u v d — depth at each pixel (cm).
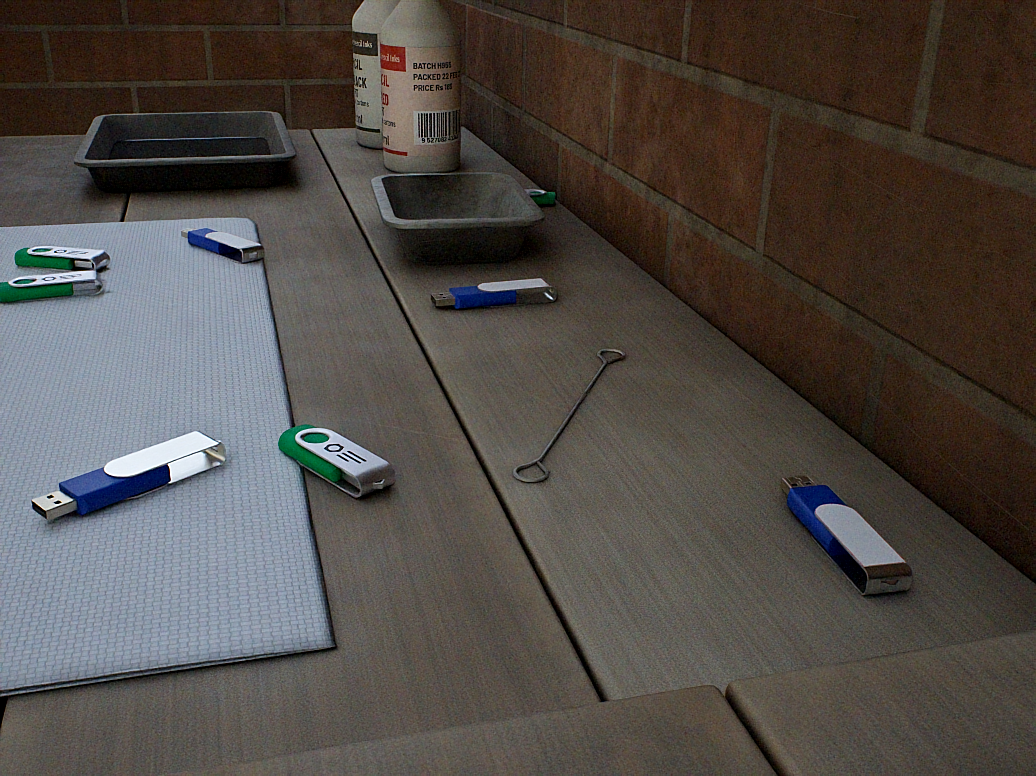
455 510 42.8
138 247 74.7
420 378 55.1
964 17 40.7
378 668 33.7
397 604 36.9
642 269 73.5
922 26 43.1
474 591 37.7
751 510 43.4
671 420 51.1
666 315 64.8
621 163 76.8
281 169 92.6
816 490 43.0
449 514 42.5
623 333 61.8
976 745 22.4
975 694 23.9
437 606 36.8
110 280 67.9
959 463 43.2
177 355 56.6
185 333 59.6
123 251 73.8
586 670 34.6
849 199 49.2
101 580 37.4
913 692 24.0
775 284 56.6
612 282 70.6
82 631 34.7
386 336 60.5
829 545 39.9
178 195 89.7
